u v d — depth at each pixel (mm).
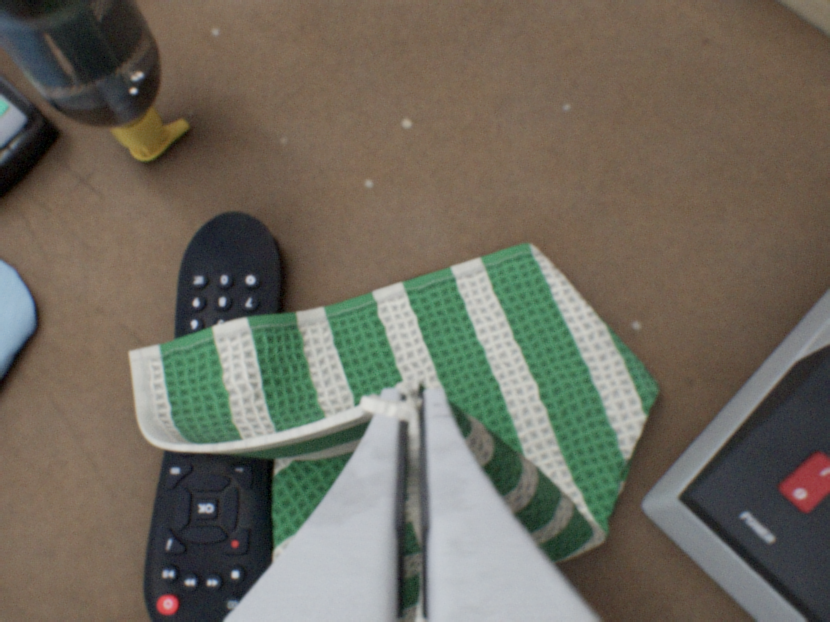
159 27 469
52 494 371
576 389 369
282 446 237
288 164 434
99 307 405
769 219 420
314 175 432
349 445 267
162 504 350
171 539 342
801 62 456
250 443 216
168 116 446
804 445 279
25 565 360
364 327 396
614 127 441
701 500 288
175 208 425
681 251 413
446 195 426
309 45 463
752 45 460
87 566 359
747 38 462
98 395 388
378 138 440
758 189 426
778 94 448
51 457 378
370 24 468
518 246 407
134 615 352
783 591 284
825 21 456
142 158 428
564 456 364
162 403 349
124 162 436
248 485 349
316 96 450
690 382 388
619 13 469
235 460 354
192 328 372
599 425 360
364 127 442
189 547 343
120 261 414
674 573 356
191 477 350
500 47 461
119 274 411
